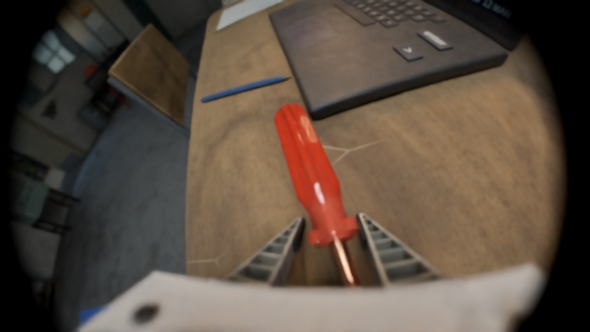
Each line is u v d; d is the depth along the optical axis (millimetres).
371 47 174
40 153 2134
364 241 88
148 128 1940
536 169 90
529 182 90
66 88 2302
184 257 1015
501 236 86
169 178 1381
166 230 1153
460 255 92
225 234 152
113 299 1039
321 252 122
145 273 1052
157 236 1157
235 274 72
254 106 216
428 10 179
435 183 116
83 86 2659
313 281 115
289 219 140
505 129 111
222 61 314
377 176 133
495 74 133
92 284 1176
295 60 203
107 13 2417
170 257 1046
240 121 212
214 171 189
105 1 2239
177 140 1584
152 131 1863
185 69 587
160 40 503
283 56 252
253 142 189
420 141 133
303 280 117
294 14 279
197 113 254
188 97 1914
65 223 1838
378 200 125
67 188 2327
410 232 109
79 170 2394
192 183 192
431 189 116
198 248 154
